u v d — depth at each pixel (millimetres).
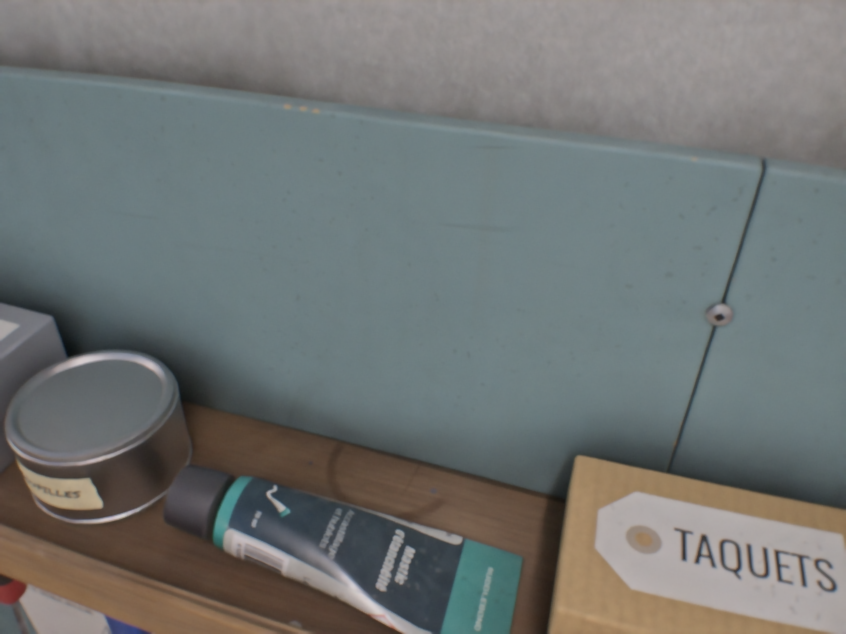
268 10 301
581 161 259
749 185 244
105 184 340
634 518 284
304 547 302
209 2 307
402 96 303
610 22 261
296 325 351
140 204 340
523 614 305
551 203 271
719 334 280
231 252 338
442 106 299
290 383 377
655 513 286
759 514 287
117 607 310
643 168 253
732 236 256
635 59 265
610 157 254
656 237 266
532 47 275
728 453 310
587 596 256
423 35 286
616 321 291
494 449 355
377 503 353
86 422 335
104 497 332
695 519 284
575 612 251
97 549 330
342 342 348
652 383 303
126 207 344
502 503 354
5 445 364
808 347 270
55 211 361
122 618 315
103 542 333
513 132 263
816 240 247
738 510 288
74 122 325
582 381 314
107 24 329
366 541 311
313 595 312
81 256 374
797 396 284
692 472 322
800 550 272
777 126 262
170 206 335
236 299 355
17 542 311
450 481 365
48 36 343
